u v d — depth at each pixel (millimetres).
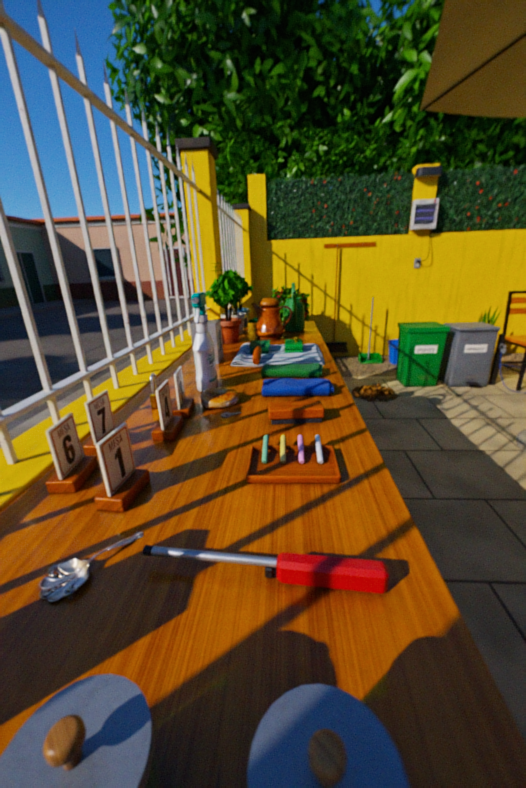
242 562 370
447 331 3133
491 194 3860
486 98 2223
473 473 1978
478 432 2442
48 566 401
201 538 434
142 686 282
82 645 315
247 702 269
